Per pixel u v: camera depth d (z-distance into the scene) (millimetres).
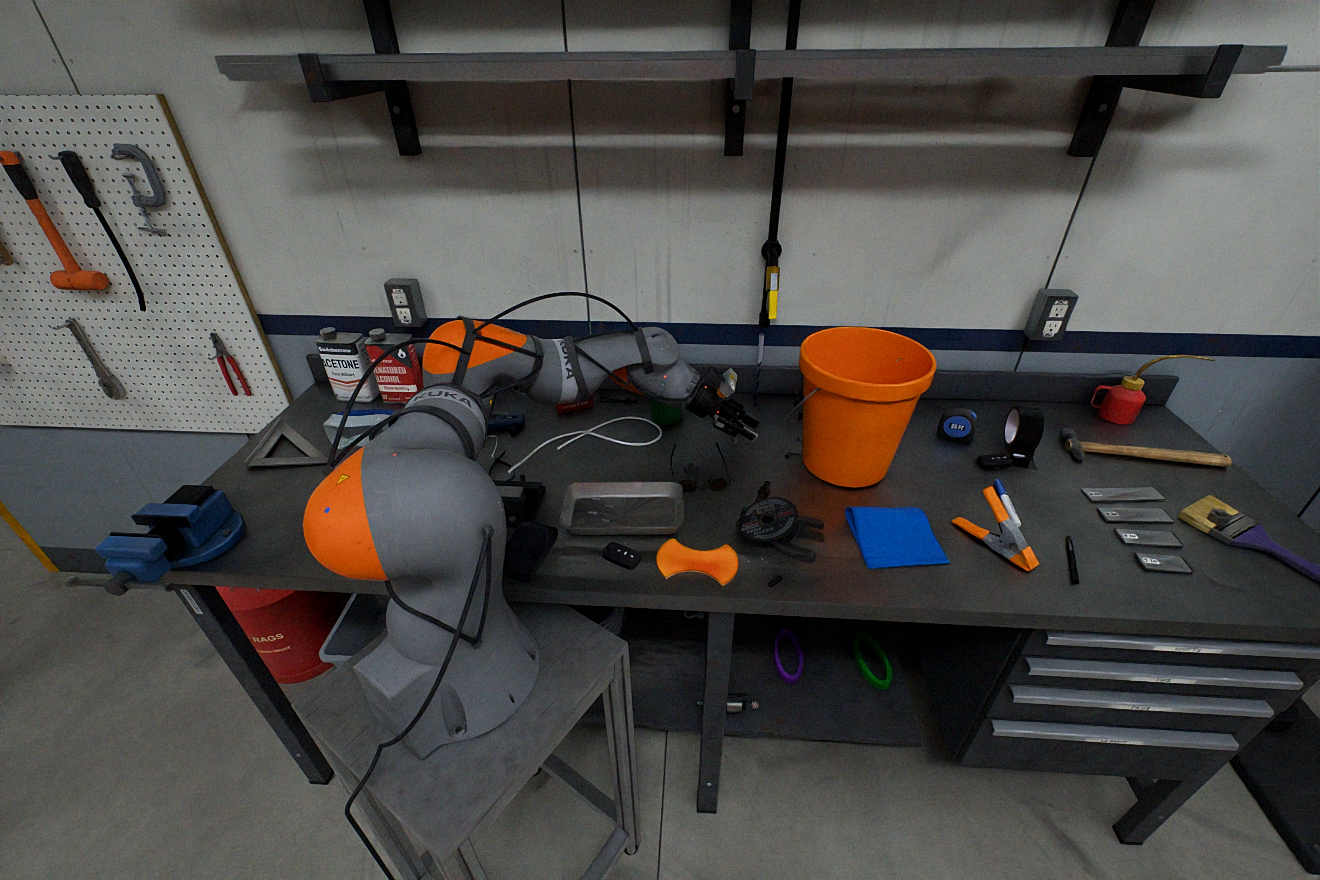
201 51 1253
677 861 1486
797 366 1556
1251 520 1151
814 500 1239
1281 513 1190
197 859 1500
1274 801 1545
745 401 1567
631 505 1213
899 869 1467
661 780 1646
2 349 1695
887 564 1082
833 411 1160
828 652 1748
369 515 707
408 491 719
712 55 1064
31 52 1277
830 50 1068
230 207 1439
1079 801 1591
